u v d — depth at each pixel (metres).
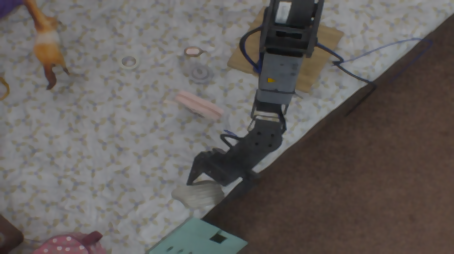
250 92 1.223
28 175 1.193
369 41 1.241
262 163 1.218
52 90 1.233
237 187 1.004
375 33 1.245
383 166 1.740
